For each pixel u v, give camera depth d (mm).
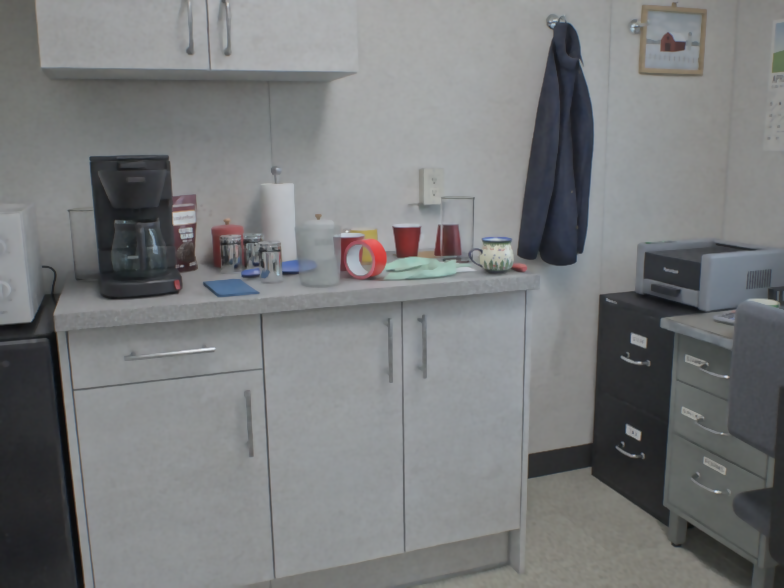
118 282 1738
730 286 2390
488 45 2467
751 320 1546
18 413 1624
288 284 1902
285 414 1860
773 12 2633
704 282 2373
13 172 2052
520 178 2598
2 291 1671
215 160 2234
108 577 1780
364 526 1995
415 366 1961
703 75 2786
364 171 2400
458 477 2069
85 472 1717
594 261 2767
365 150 2388
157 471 1775
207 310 1706
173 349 1735
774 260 2440
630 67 2670
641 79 2695
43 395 1635
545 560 2279
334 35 1989
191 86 2172
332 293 1803
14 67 2006
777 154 2672
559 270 2721
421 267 2030
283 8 1931
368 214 2431
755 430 1553
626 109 2696
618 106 2682
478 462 2083
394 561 2124
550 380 2796
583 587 2135
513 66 2512
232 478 1843
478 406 2050
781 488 1481
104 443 1720
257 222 2311
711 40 2770
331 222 2280
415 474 2020
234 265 2072
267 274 1917
